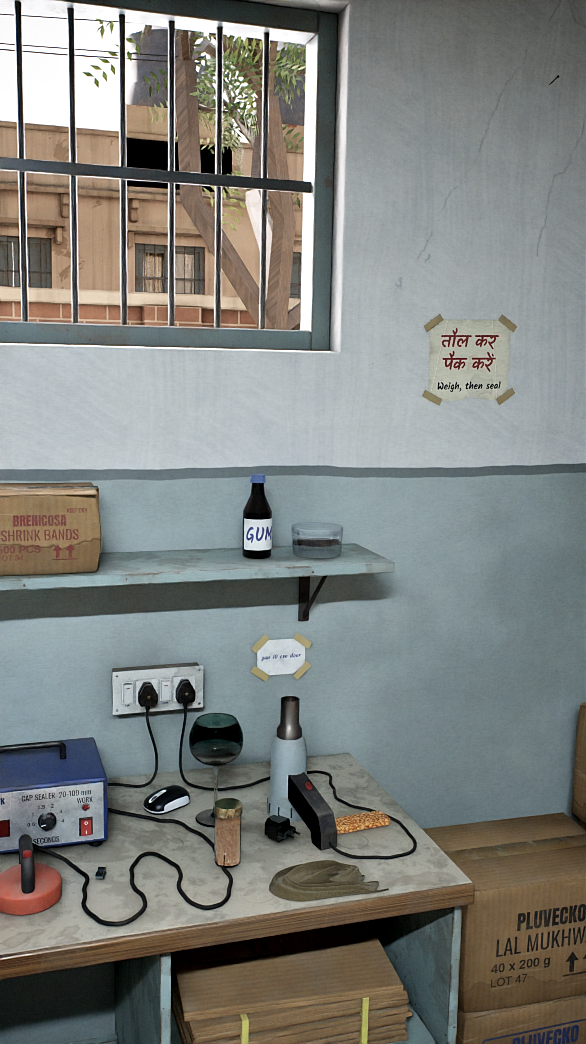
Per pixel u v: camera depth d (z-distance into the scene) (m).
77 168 2.018
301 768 1.950
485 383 2.271
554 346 2.312
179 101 4.802
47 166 2.001
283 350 2.123
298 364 2.133
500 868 2.157
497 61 2.165
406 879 1.743
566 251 2.284
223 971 1.848
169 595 2.124
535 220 2.249
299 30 2.088
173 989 1.908
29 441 1.990
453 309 2.222
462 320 2.231
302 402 2.149
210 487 2.116
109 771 2.143
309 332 2.191
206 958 1.887
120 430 2.041
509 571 2.366
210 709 2.191
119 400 2.031
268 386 2.121
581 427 2.366
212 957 1.890
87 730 2.115
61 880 1.662
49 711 2.084
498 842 2.274
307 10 2.086
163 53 11.016
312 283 2.179
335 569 1.987
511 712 2.427
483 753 2.421
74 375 1.997
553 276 2.284
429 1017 1.883
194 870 1.759
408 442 2.238
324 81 2.119
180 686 2.088
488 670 2.390
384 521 2.249
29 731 2.078
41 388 1.981
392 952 2.047
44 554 1.830
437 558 2.304
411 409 2.228
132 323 5.254
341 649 2.265
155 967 1.666
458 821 2.429
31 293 5.042
